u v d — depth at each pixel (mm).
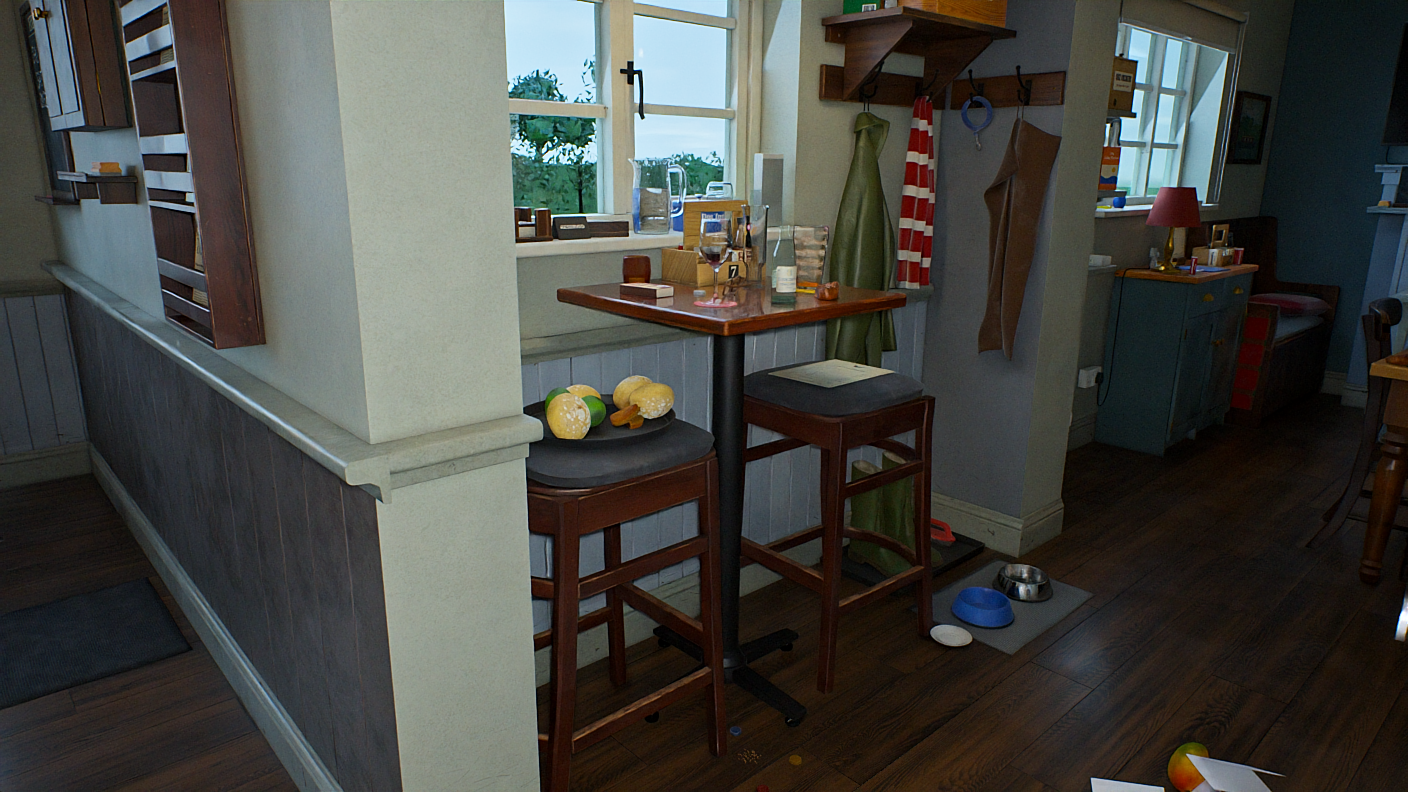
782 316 1779
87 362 3521
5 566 2969
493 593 1497
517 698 1577
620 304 1915
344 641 1559
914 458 2464
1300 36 5313
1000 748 2086
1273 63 5265
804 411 2181
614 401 1937
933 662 2447
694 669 2283
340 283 1281
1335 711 2242
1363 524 3442
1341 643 2568
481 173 1333
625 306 1903
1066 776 1991
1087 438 4429
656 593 2561
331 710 1694
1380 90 5073
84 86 2078
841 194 2788
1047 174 2803
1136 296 4204
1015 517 3113
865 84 2703
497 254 1377
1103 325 4337
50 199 2975
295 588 1743
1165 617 2707
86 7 2053
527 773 1627
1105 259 3741
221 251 1532
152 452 2725
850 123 2751
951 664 2438
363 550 1402
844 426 2143
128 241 2447
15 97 3471
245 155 1520
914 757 2051
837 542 2208
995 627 2619
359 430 1323
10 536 3207
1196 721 2196
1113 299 4288
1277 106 5458
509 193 1371
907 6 2543
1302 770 2019
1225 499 3691
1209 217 5039
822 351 2878
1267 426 4763
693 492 1848
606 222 2183
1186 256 4816
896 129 2915
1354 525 3432
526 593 1545
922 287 3164
